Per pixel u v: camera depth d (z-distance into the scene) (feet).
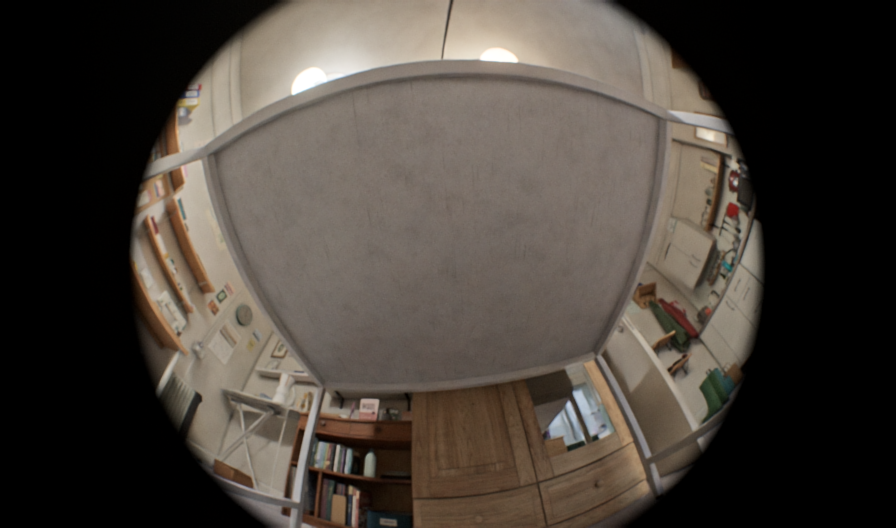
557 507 1.471
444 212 1.625
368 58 4.851
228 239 1.426
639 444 1.447
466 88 1.155
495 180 1.516
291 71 4.509
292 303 1.987
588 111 1.212
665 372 2.104
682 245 5.844
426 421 2.988
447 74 1.044
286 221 1.534
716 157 3.146
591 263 1.968
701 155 4.097
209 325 4.224
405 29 4.351
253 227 1.513
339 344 2.342
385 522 1.911
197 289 3.933
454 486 2.038
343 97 1.109
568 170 1.481
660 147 1.274
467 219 1.666
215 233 4.840
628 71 4.700
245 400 3.890
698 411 2.513
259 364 6.006
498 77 1.103
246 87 4.261
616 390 2.222
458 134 1.330
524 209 1.645
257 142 1.146
